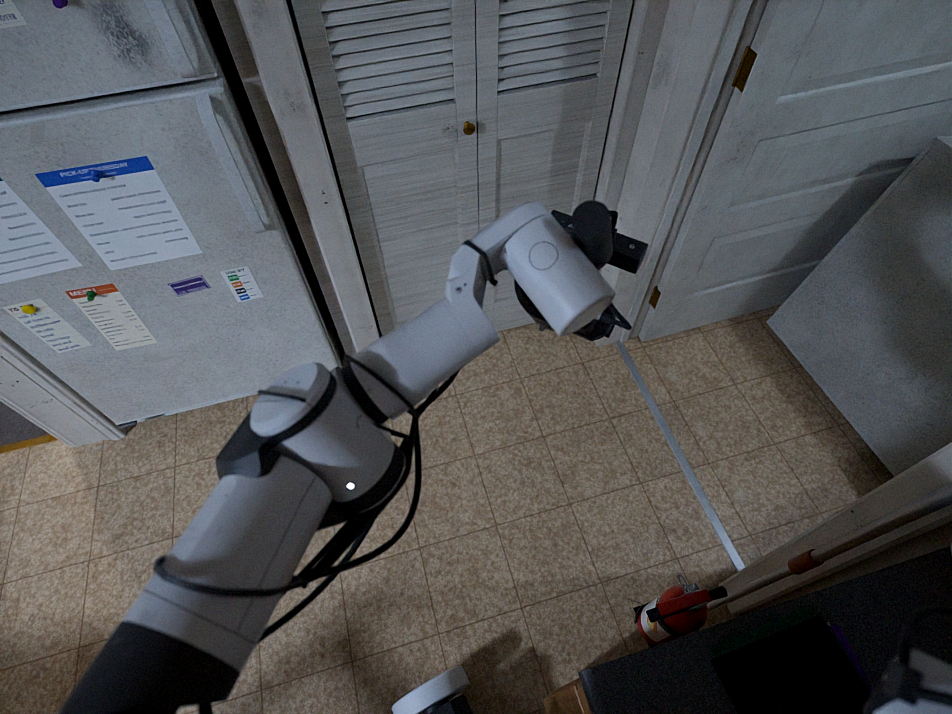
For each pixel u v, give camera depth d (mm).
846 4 1155
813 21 1159
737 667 667
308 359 1806
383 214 1527
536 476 1796
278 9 1014
